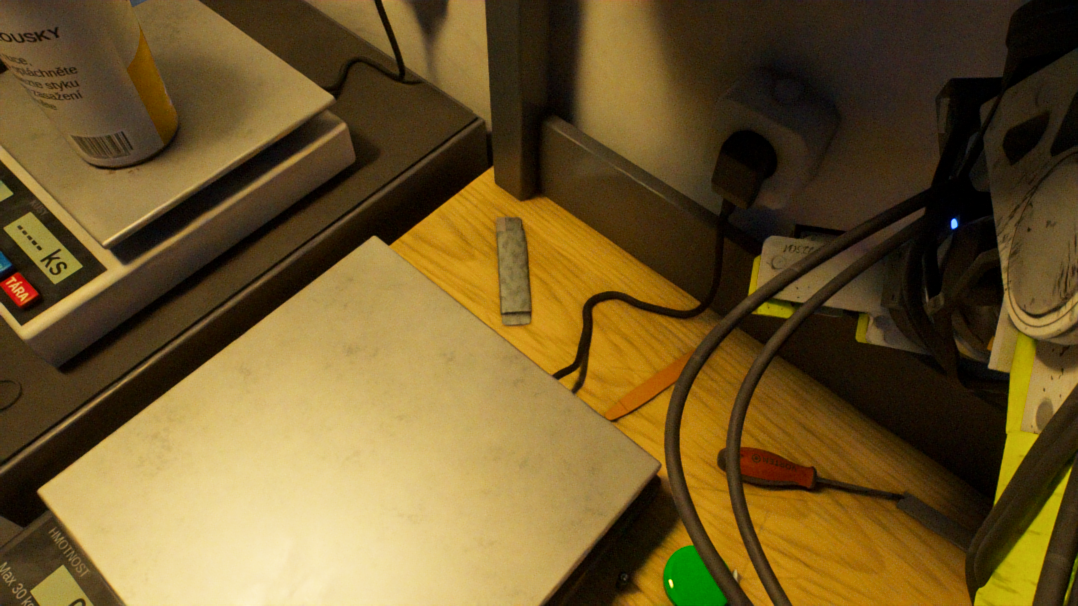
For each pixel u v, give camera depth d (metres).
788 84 0.504
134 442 0.540
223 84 0.681
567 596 0.518
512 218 0.753
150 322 0.645
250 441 0.541
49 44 0.512
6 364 0.621
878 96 0.482
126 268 0.604
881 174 0.517
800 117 0.499
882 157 0.508
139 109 0.589
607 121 0.682
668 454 0.220
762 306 0.346
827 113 0.503
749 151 0.509
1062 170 0.179
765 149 0.510
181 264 0.643
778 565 0.568
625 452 0.538
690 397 0.647
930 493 0.601
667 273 0.708
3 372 0.617
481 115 0.823
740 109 0.510
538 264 0.725
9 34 0.502
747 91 0.513
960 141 0.257
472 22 0.728
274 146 0.680
